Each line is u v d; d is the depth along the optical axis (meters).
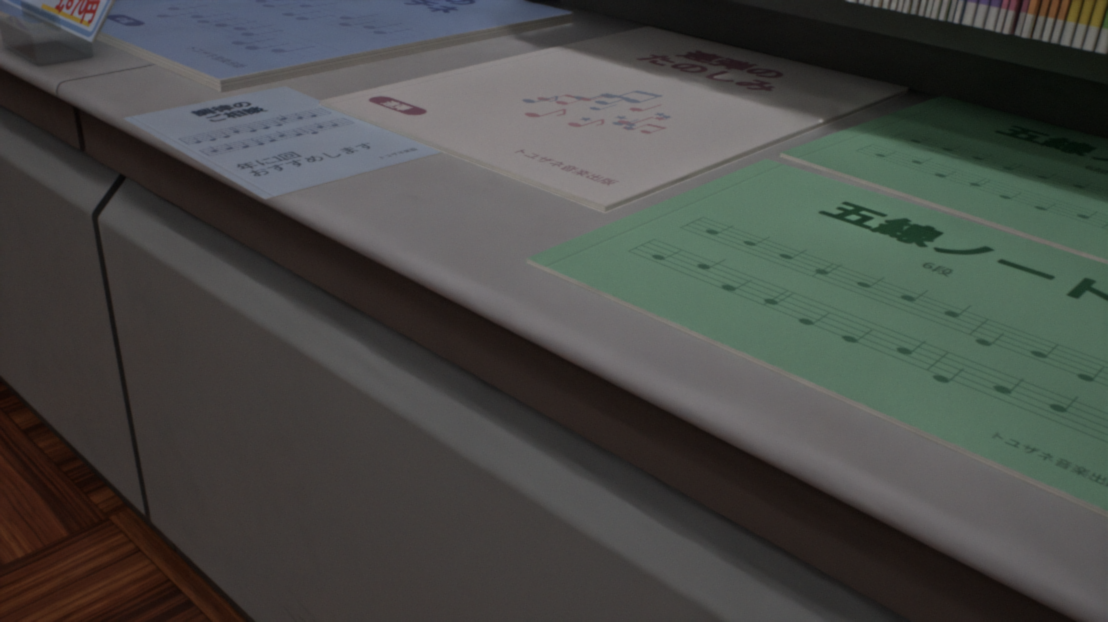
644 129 0.563
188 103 0.586
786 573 0.367
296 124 0.558
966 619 0.299
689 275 0.407
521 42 0.736
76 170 0.693
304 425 0.548
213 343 0.595
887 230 0.455
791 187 0.496
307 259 0.492
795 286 0.402
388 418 0.486
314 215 0.458
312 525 0.580
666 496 0.401
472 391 0.464
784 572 0.368
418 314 0.442
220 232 0.594
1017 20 0.466
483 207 0.467
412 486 0.491
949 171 0.526
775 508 0.337
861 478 0.301
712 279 0.405
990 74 0.630
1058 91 0.606
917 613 0.311
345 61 0.659
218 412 0.621
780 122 0.583
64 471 0.887
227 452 0.630
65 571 0.780
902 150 0.552
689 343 0.366
